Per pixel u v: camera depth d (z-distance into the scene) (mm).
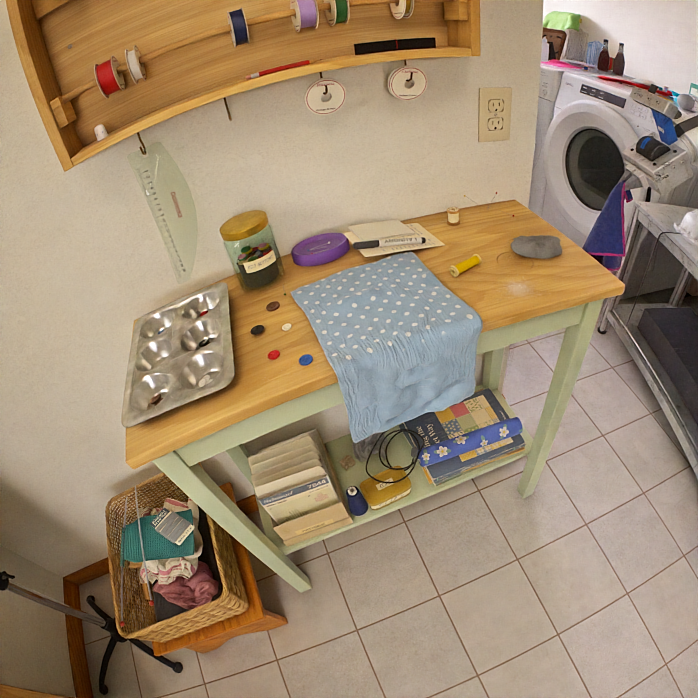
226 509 708
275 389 525
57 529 965
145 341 566
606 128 1212
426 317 562
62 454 790
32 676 795
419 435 1121
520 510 1286
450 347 561
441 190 704
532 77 530
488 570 1199
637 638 1060
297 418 611
